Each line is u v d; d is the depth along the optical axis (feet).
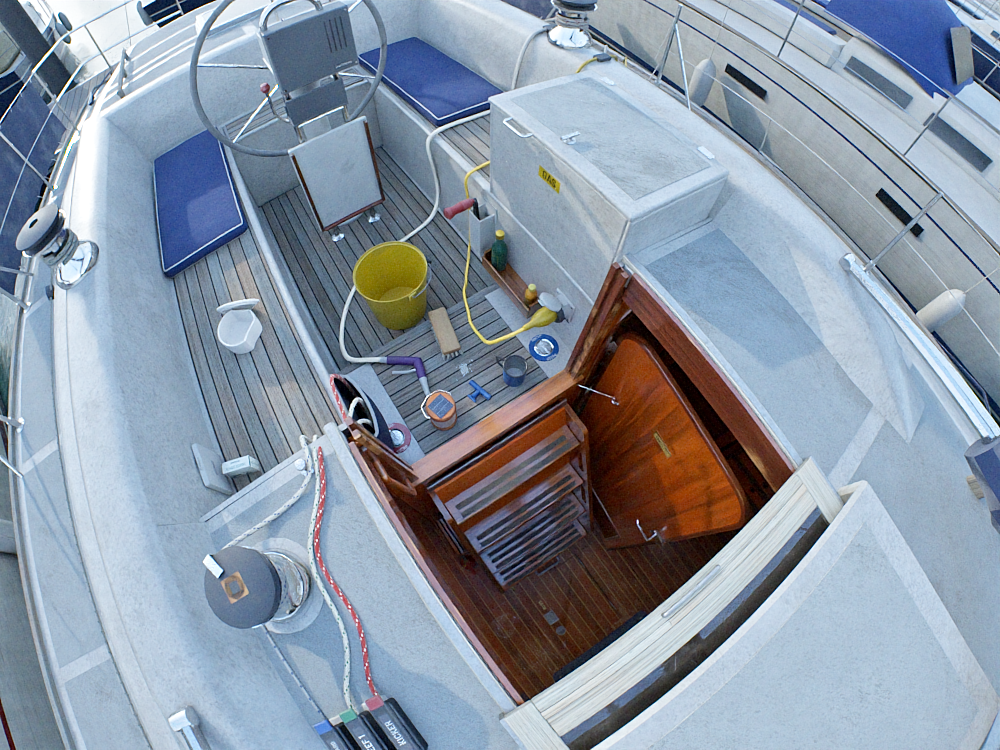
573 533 7.967
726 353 3.173
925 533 2.562
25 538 3.901
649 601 8.221
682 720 1.883
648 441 5.039
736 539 2.469
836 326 3.235
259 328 3.950
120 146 4.407
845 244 6.106
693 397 8.078
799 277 3.372
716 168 3.304
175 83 4.694
